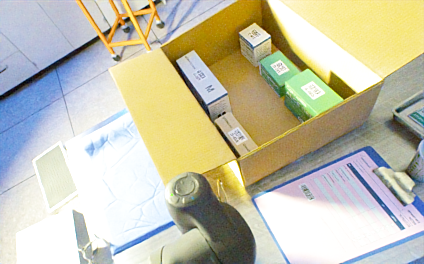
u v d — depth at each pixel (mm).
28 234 1326
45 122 2595
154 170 926
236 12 903
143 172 937
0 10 2296
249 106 910
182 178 477
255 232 744
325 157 766
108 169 991
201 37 926
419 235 624
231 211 468
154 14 2436
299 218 719
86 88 2607
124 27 2689
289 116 848
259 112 888
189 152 675
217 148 668
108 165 999
